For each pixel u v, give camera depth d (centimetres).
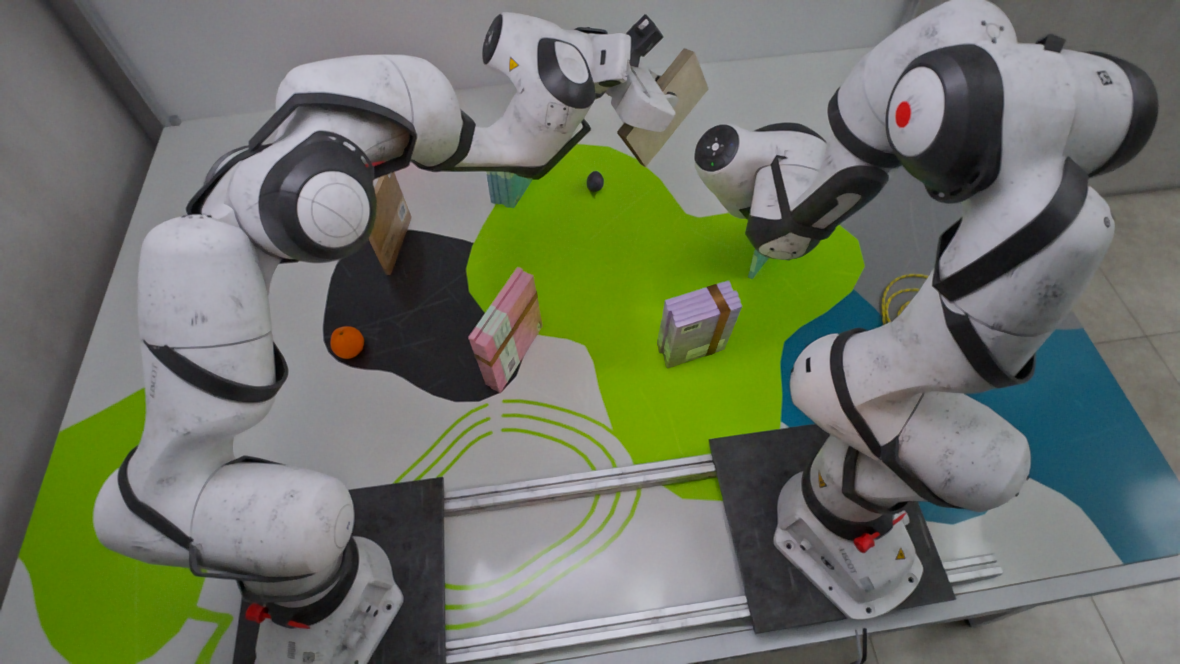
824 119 154.1
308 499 63.2
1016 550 99.4
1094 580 97.0
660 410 113.6
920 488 68.2
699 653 92.9
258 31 143.2
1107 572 97.6
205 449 63.4
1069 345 119.1
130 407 115.7
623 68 91.6
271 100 157.7
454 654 90.4
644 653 93.1
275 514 61.9
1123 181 238.1
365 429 112.6
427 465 108.8
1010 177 50.4
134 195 157.7
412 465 108.9
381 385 117.3
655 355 119.6
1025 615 165.1
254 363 61.5
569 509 104.4
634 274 129.9
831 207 77.3
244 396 60.4
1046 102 48.6
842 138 70.7
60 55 137.6
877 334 67.1
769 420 112.2
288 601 76.2
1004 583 96.9
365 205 61.3
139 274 57.8
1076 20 176.6
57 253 130.5
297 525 61.9
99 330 124.9
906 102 51.7
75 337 132.7
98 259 142.3
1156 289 219.9
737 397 114.7
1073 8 173.2
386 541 98.5
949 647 161.6
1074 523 101.5
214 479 64.0
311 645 82.9
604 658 92.8
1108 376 115.5
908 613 95.2
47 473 109.1
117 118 154.5
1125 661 158.7
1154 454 107.3
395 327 124.0
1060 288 50.6
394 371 118.8
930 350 59.3
